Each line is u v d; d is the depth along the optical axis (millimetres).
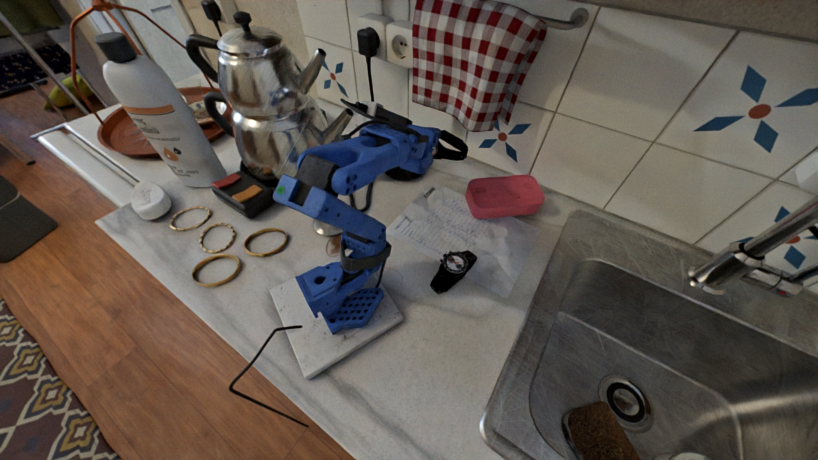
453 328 426
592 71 446
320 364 377
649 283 485
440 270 433
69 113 2395
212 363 1226
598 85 453
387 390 374
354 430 347
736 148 411
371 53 576
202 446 1051
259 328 420
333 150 288
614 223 557
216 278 469
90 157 723
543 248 521
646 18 379
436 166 658
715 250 512
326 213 248
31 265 1500
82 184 1879
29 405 1112
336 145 294
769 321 441
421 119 683
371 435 344
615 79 437
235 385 1176
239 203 524
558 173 581
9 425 1074
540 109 523
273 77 447
